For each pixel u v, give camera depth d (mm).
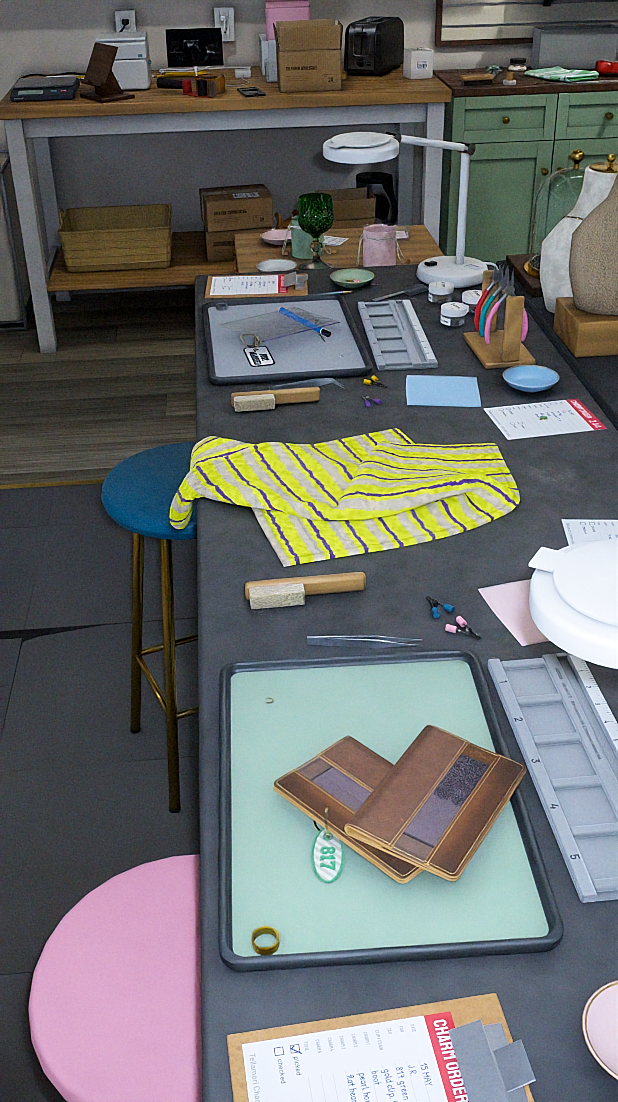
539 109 4157
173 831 2132
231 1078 739
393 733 1023
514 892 863
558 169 4249
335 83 3864
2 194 4161
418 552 1296
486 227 4377
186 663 2579
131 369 4084
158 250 4218
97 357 4190
